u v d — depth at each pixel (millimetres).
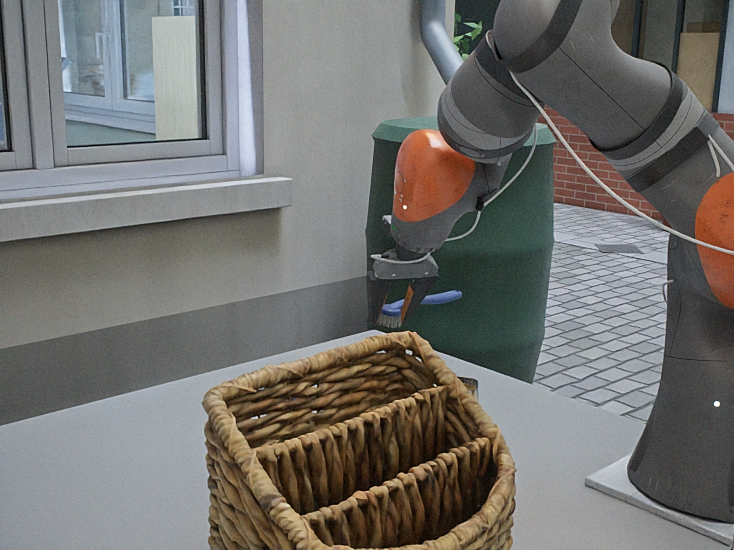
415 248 1508
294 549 923
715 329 1274
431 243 1497
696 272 1222
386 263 1559
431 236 1484
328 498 1074
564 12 1058
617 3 1129
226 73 2871
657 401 1329
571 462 1433
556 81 1092
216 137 2914
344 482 1185
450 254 2636
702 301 1285
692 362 1264
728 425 1235
